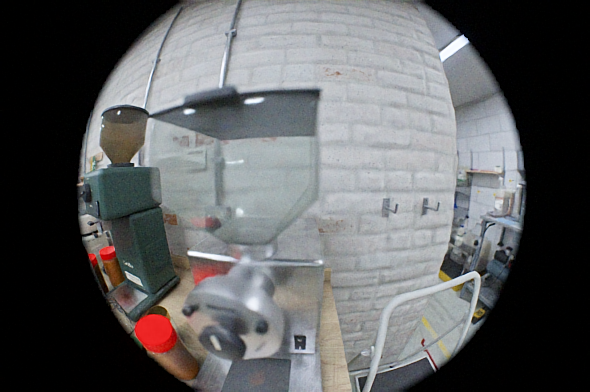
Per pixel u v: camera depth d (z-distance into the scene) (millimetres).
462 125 1686
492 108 1028
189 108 132
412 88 509
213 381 155
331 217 578
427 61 486
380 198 565
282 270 232
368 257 591
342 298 614
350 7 466
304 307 240
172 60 516
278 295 238
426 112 524
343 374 215
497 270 796
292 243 293
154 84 527
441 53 788
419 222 570
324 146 553
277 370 213
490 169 1263
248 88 529
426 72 496
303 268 231
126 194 300
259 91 136
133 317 225
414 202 565
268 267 232
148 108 547
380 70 511
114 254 339
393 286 609
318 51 506
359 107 531
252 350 147
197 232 602
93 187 211
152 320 172
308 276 232
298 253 255
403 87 511
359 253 592
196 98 121
